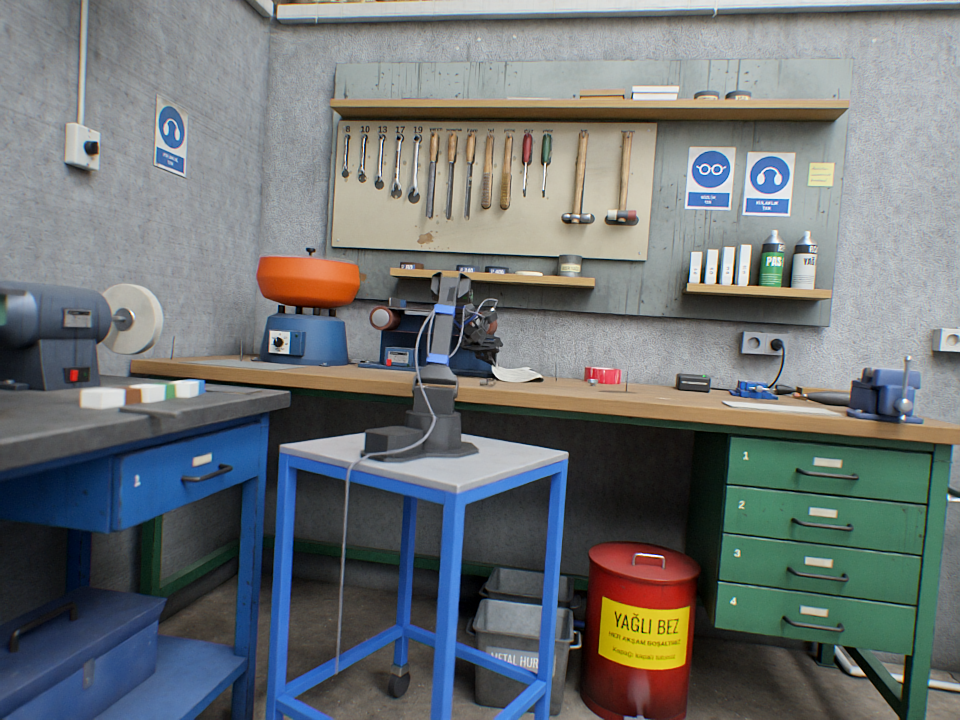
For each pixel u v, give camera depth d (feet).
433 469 4.111
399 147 7.756
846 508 5.147
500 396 5.506
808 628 5.230
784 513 5.233
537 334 7.756
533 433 7.806
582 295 7.523
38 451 2.894
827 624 5.203
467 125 7.647
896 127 6.972
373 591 8.166
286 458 4.530
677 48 7.353
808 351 7.210
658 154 7.314
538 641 5.696
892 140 6.983
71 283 5.473
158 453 3.877
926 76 6.902
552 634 5.067
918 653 5.099
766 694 6.346
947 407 6.975
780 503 5.236
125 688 4.534
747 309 7.198
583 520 7.732
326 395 5.935
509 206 7.589
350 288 7.132
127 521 3.658
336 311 8.213
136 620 4.547
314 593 7.990
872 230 7.050
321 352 6.975
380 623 7.307
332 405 8.266
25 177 4.969
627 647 5.622
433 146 7.621
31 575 5.293
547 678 5.056
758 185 7.128
